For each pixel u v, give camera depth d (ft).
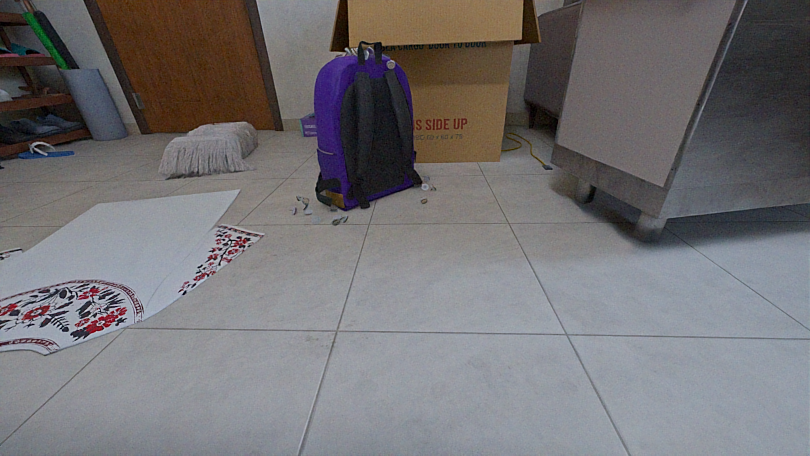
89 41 6.381
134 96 6.817
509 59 3.903
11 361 1.737
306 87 6.576
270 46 6.247
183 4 5.993
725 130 1.883
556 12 4.782
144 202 3.618
